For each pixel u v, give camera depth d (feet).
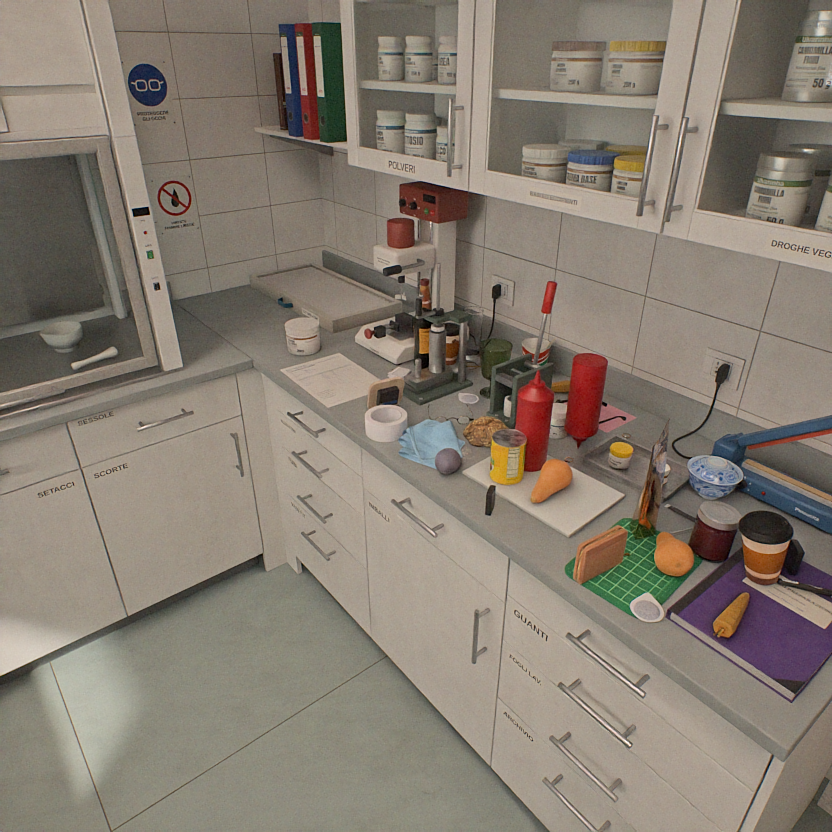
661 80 3.632
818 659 3.287
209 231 8.141
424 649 5.852
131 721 6.293
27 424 5.494
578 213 4.338
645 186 3.749
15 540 5.928
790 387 4.693
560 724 4.511
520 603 4.433
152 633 7.241
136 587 6.953
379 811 5.553
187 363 6.542
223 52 7.433
